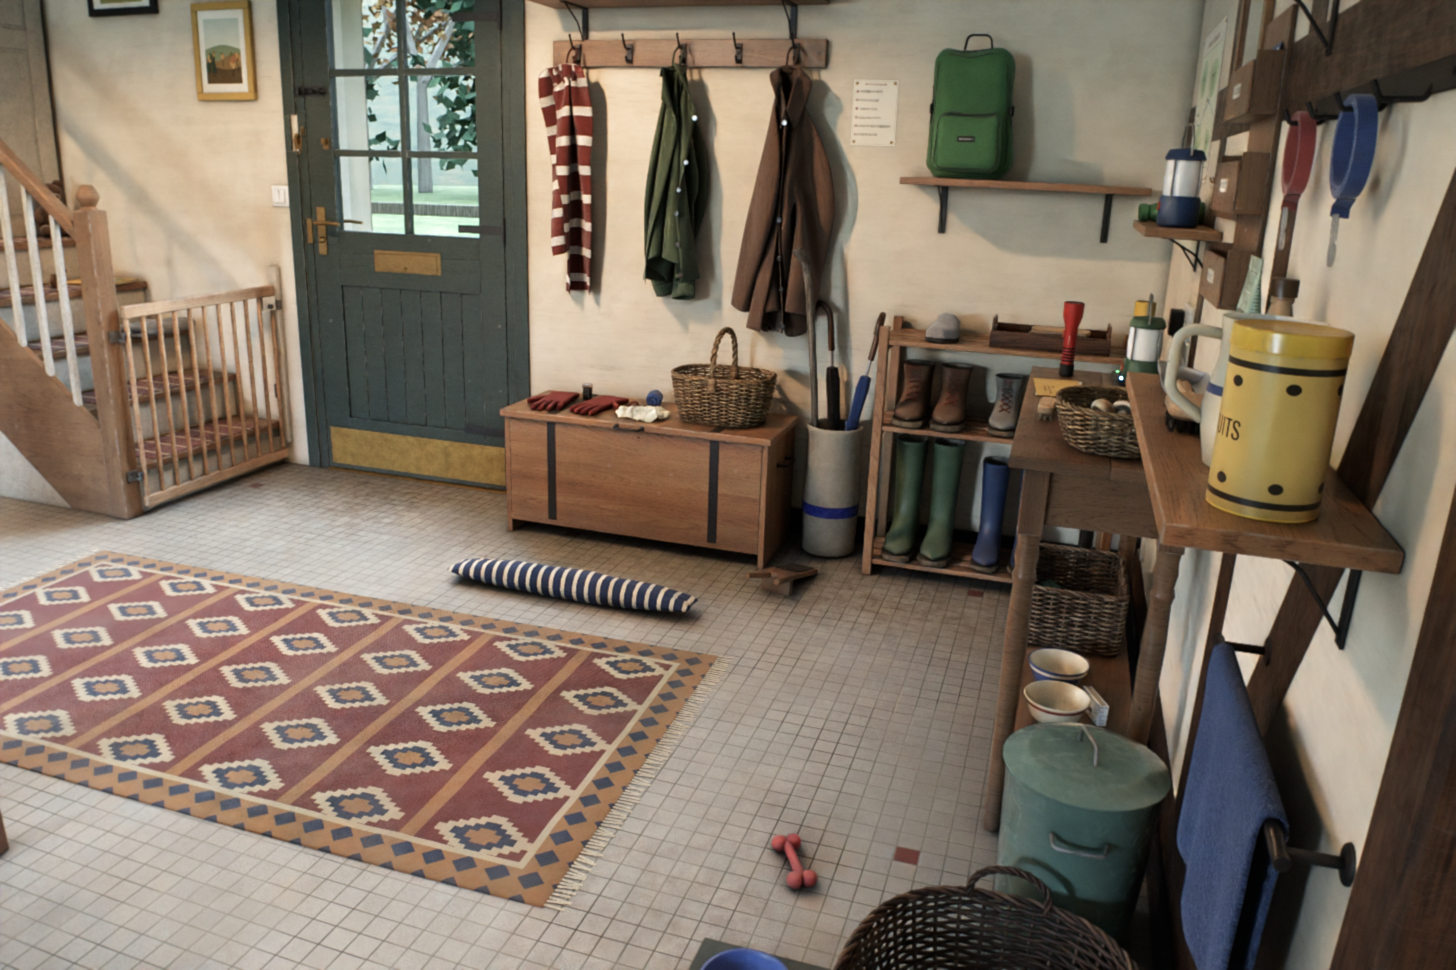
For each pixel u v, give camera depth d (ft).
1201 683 5.807
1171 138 10.363
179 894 6.154
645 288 12.580
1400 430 2.997
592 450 11.897
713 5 11.397
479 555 11.746
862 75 11.144
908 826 7.118
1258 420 3.002
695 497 11.645
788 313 11.743
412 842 6.732
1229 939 3.241
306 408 14.621
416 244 13.410
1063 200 10.845
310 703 8.400
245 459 14.125
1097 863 5.580
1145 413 4.436
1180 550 6.167
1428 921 2.364
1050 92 10.605
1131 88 10.356
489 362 13.531
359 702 8.450
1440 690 2.308
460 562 11.031
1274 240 5.263
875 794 7.479
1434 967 2.388
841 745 8.112
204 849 6.577
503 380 13.536
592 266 12.721
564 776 7.543
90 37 14.190
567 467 12.059
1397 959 2.411
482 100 12.594
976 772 7.791
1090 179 10.708
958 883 6.545
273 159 13.757
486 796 7.264
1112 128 10.512
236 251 14.343
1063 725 6.191
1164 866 6.183
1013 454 6.265
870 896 6.406
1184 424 4.192
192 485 13.218
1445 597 2.352
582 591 10.475
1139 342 8.105
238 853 6.558
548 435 12.019
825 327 12.013
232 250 14.360
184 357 14.992
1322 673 3.495
